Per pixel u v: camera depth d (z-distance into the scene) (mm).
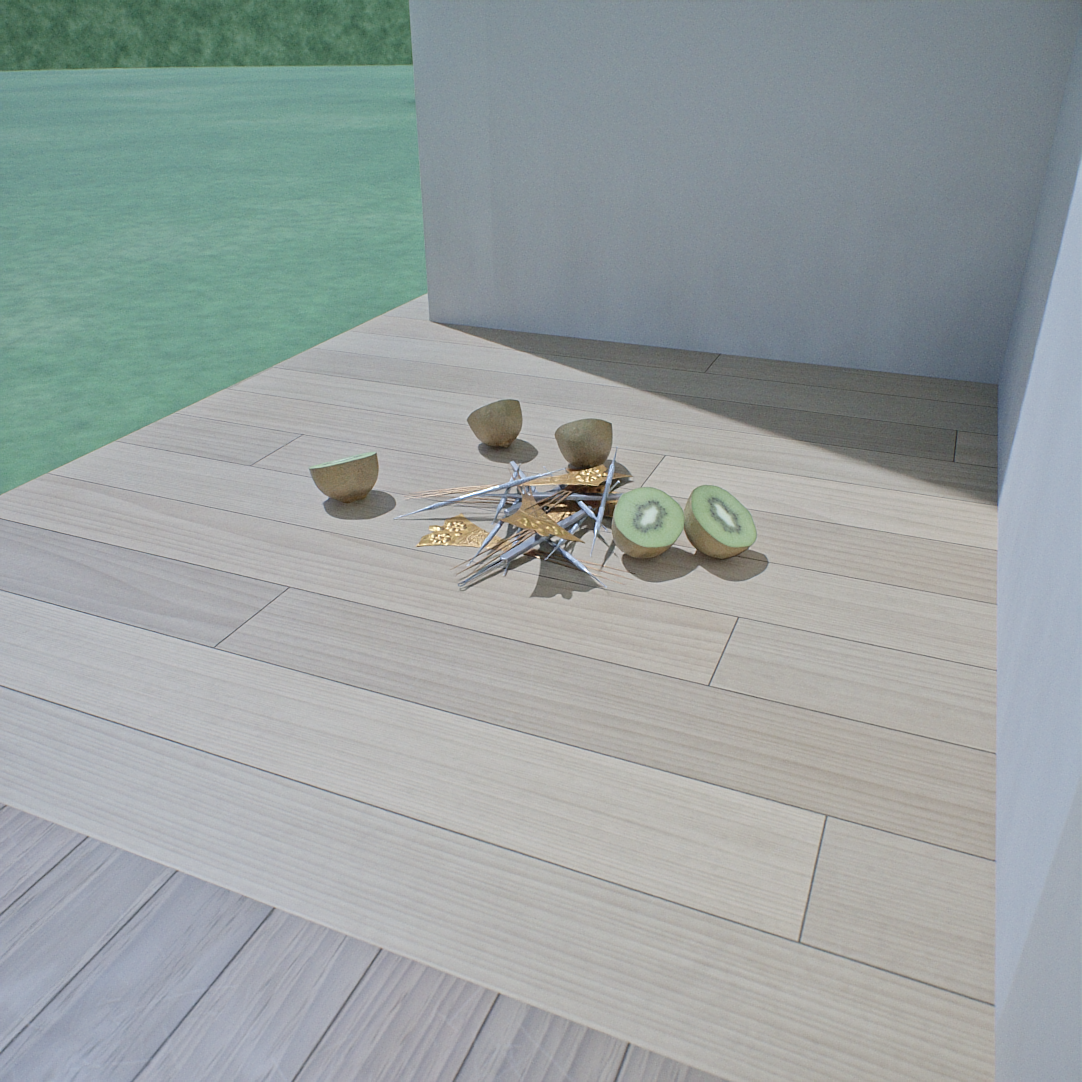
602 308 1207
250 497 825
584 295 1209
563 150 1140
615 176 1129
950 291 1040
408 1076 367
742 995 396
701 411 997
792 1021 386
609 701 570
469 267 1256
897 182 1014
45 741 543
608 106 1097
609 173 1130
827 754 526
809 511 789
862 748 531
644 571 705
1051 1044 290
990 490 821
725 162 1073
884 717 554
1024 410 726
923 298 1054
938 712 558
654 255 1151
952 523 768
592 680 588
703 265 1133
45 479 862
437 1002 395
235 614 659
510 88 1132
